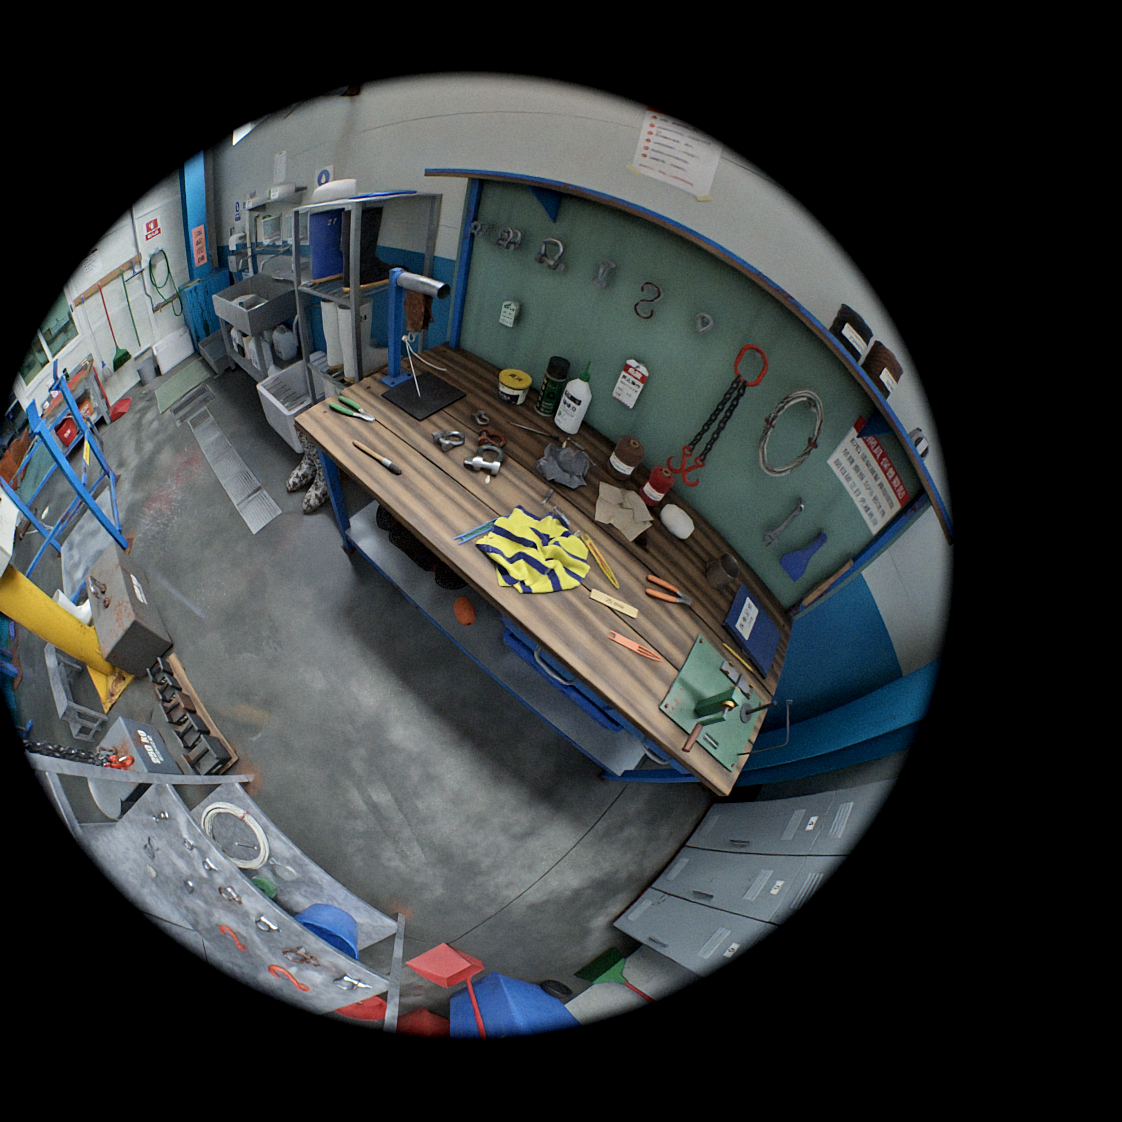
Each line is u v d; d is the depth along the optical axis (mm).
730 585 935
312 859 1034
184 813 558
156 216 909
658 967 491
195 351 2655
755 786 1285
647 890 959
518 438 1088
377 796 1253
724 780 646
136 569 1377
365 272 986
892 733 325
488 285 1009
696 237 360
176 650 1382
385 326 1527
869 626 581
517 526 889
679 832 1194
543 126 354
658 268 604
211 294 2138
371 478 961
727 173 204
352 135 559
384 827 1184
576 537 912
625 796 1319
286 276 1272
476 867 1123
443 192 764
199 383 2337
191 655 1391
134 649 1109
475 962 737
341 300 1034
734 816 958
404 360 1237
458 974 698
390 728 1407
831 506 603
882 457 359
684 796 1303
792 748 824
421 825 1210
